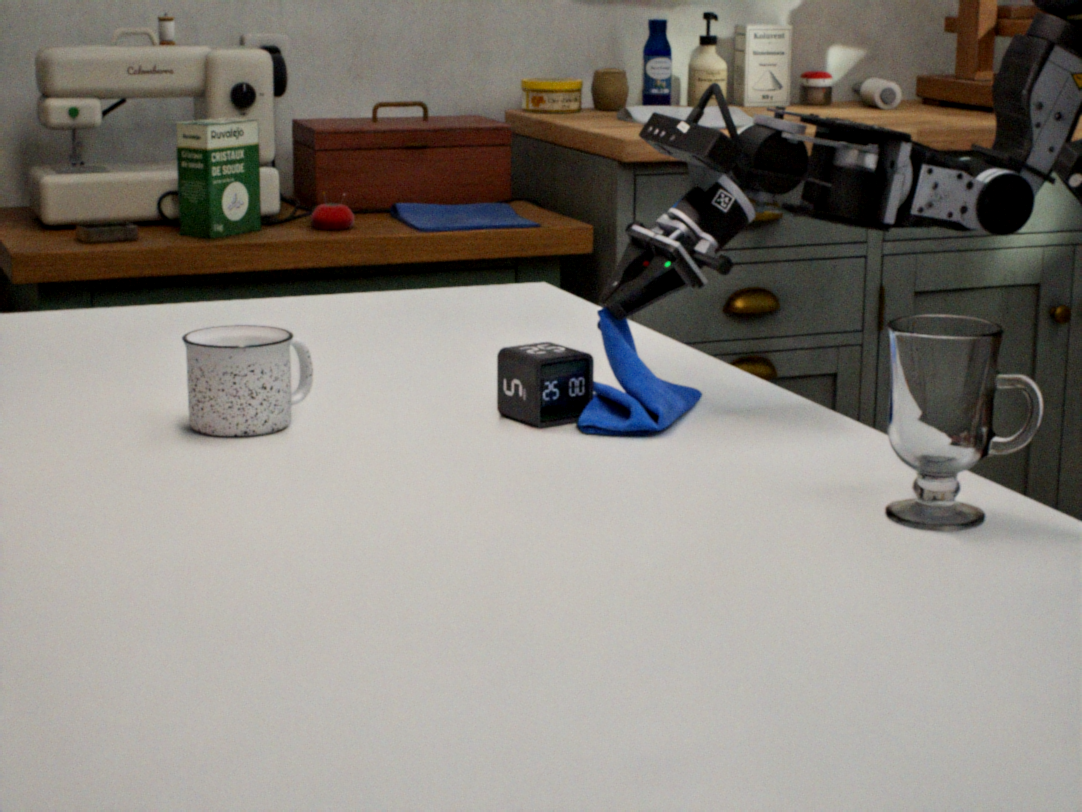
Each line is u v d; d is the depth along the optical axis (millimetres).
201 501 1414
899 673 1087
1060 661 1107
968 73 3573
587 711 1031
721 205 1663
